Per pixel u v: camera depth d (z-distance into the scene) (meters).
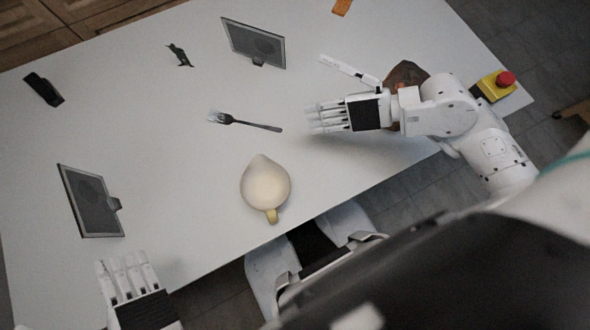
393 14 0.786
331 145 0.663
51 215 0.621
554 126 1.457
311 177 0.639
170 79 0.729
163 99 0.710
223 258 0.586
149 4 0.884
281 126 0.681
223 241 0.597
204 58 0.749
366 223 0.949
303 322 0.101
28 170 0.655
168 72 0.736
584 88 1.526
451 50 0.744
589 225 0.088
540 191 0.114
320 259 0.522
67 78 0.735
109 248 0.596
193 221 0.611
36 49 0.838
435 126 0.428
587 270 0.075
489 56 0.736
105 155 0.664
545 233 0.087
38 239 0.604
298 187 0.632
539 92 1.522
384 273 0.106
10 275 0.582
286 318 0.113
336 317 0.094
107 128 0.687
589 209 0.093
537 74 1.559
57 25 0.807
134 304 0.366
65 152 0.668
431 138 0.468
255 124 0.678
